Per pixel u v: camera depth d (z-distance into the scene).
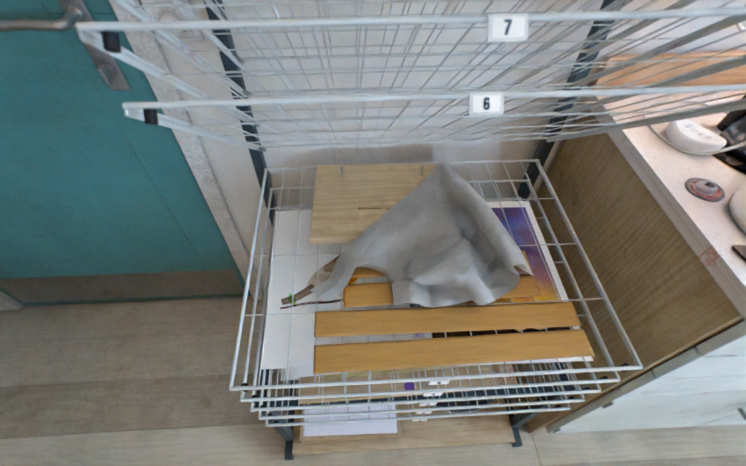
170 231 1.157
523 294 0.680
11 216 1.070
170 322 1.429
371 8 0.684
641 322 0.703
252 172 0.981
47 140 0.876
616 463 1.145
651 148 0.689
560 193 0.961
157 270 1.321
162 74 0.404
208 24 0.283
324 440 1.108
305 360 0.672
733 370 0.667
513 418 1.128
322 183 0.833
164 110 0.810
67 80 0.766
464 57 0.766
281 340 0.695
